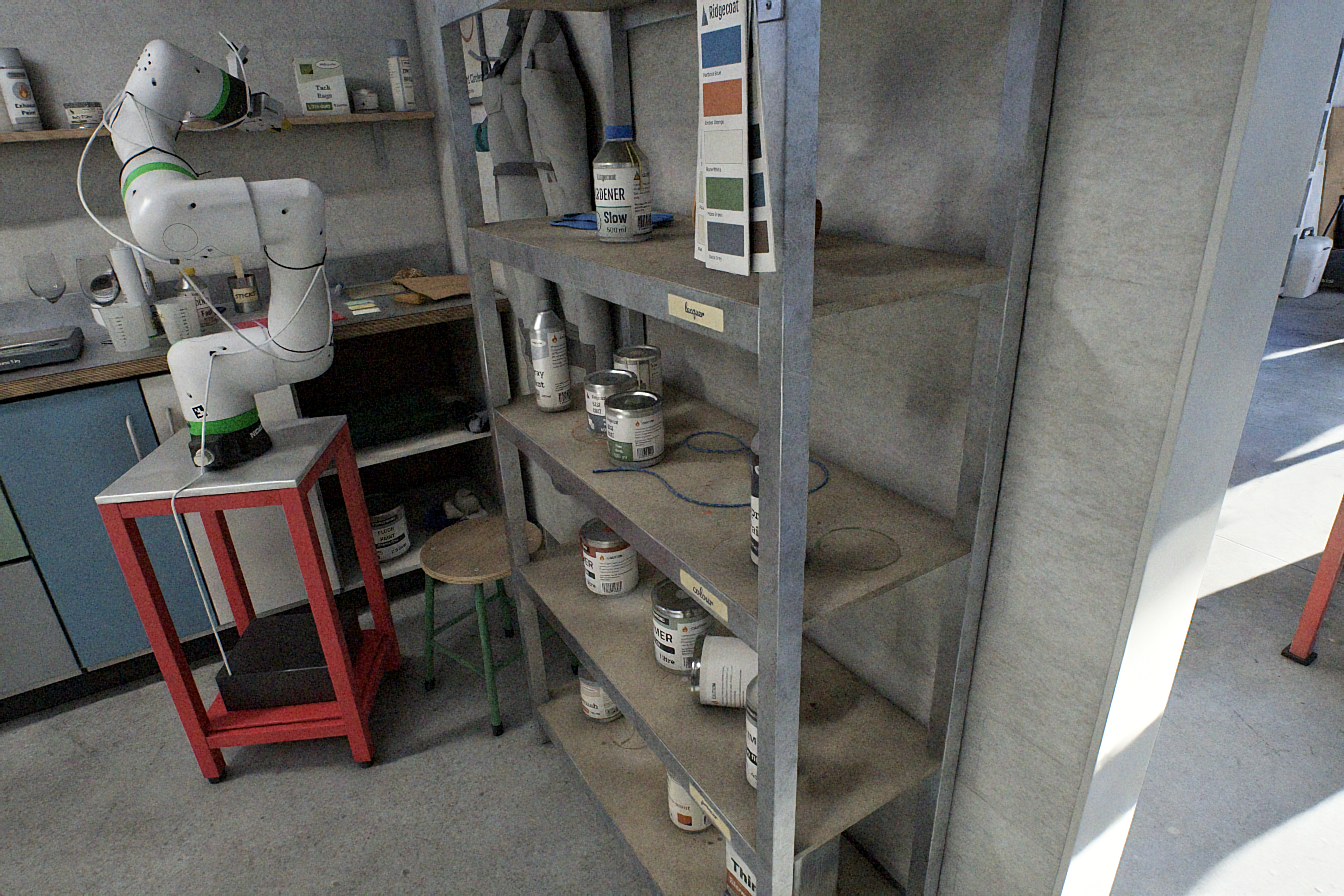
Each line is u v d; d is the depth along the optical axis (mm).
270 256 1342
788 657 805
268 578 2112
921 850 1163
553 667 2065
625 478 1151
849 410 1122
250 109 1556
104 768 1775
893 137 932
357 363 2623
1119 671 840
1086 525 837
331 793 1690
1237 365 753
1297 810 1529
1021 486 898
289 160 2331
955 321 922
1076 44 719
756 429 1309
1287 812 1527
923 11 852
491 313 1406
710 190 611
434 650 2152
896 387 1031
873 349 1050
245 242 1237
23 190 2013
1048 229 791
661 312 828
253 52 2193
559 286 1765
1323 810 1525
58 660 1890
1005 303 814
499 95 1689
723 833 1025
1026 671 957
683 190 1350
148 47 1377
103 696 2013
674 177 1365
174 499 1418
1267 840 1471
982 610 995
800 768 1078
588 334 1671
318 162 2375
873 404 1077
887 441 1071
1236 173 631
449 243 2663
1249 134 623
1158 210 694
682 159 1330
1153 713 949
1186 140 660
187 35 2097
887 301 719
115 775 1754
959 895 1171
